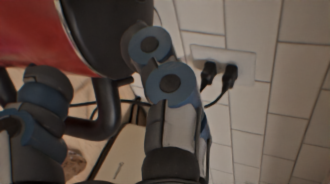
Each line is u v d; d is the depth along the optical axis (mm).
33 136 148
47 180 144
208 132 159
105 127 304
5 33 237
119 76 270
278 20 410
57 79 165
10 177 139
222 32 456
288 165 717
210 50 487
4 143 146
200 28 464
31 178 140
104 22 232
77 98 528
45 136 156
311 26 403
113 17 239
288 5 390
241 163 793
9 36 239
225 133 691
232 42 464
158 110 121
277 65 471
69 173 538
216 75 528
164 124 119
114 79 270
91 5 219
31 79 163
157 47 135
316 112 530
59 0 207
